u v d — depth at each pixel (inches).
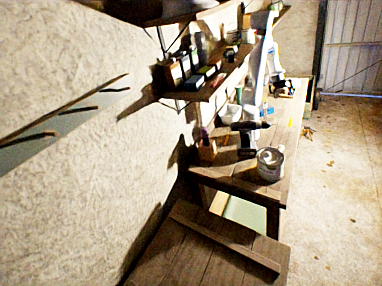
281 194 35.99
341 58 106.08
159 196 39.68
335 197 64.33
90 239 27.32
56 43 21.31
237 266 30.60
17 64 18.71
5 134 18.49
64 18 21.72
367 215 58.08
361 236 54.02
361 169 70.96
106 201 28.93
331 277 48.17
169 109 39.53
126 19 28.62
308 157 80.02
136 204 34.32
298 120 52.79
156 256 34.05
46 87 20.94
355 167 72.10
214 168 44.32
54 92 21.63
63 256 24.35
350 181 67.95
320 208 62.33
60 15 21.36
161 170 39.36
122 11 27.91
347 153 77.97
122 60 28.77
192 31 43.71
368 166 71.42
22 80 19.15
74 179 24.53
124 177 31.38
